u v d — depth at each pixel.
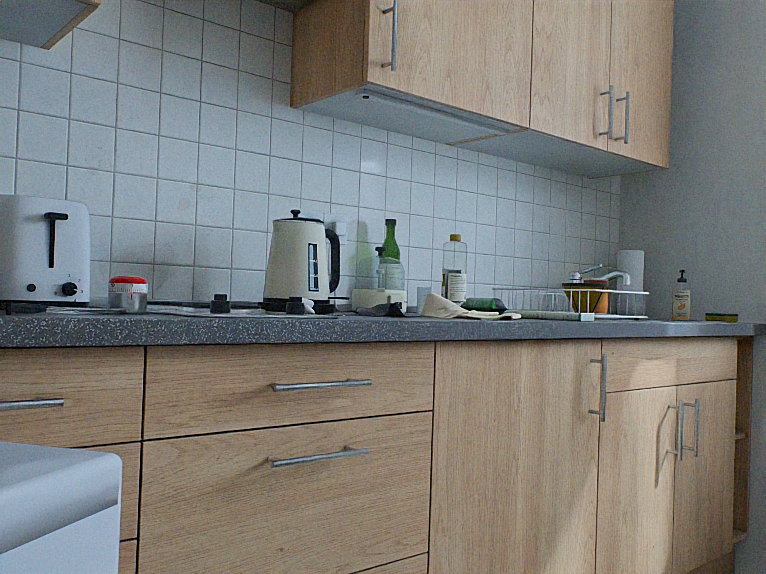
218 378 1.120
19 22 1.343
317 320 1.196
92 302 1.539
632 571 1.924
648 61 2.437
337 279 1.759
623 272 2.402
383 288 1.809
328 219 1.954
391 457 1.357
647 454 1.969
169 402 1.068
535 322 1.578
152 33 1.637
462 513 1.487
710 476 2.217
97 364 0.999
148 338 1.006
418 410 1.402
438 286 2.246
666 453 2.037
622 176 2.917
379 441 1.337
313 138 1.931
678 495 2.085
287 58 1.875
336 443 1.272
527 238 2.533
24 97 1.463
